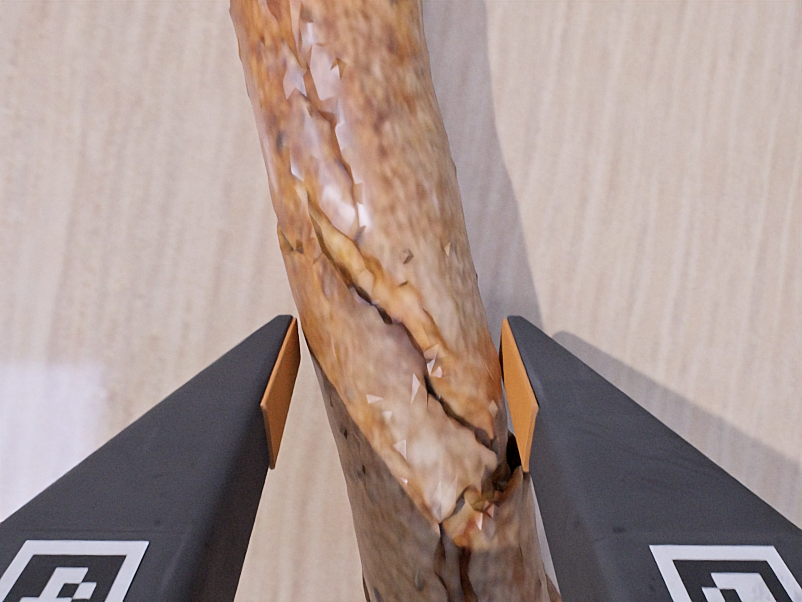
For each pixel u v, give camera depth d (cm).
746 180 19.2
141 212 16.6
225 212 16.9
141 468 9.8
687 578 7.9
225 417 11.1
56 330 16.3
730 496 9.3
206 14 16.8
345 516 17.5
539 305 18.3
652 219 18.8
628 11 18.6
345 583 17.5
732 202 19.2
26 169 16.2
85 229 16.4
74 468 9.9
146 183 16.6
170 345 16.7
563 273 18.4
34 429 16.2
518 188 18.1
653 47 18.7
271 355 13.3
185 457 10.1
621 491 9.4
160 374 16.7
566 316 18.4
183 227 16.8
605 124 18.5
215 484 9.6
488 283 18.0
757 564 8.1
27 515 8.9
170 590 7.8
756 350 19.3
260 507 17.1
